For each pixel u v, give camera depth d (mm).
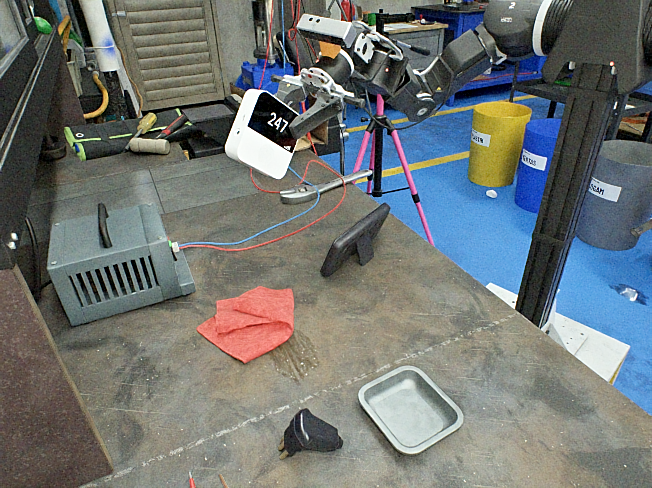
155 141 1245
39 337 365
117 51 3110
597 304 1909
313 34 668
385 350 604
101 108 1473
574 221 879
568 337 1090
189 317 675
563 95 2955
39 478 433
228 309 669
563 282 2043
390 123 1645
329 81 672
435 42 4102
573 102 777
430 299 691
